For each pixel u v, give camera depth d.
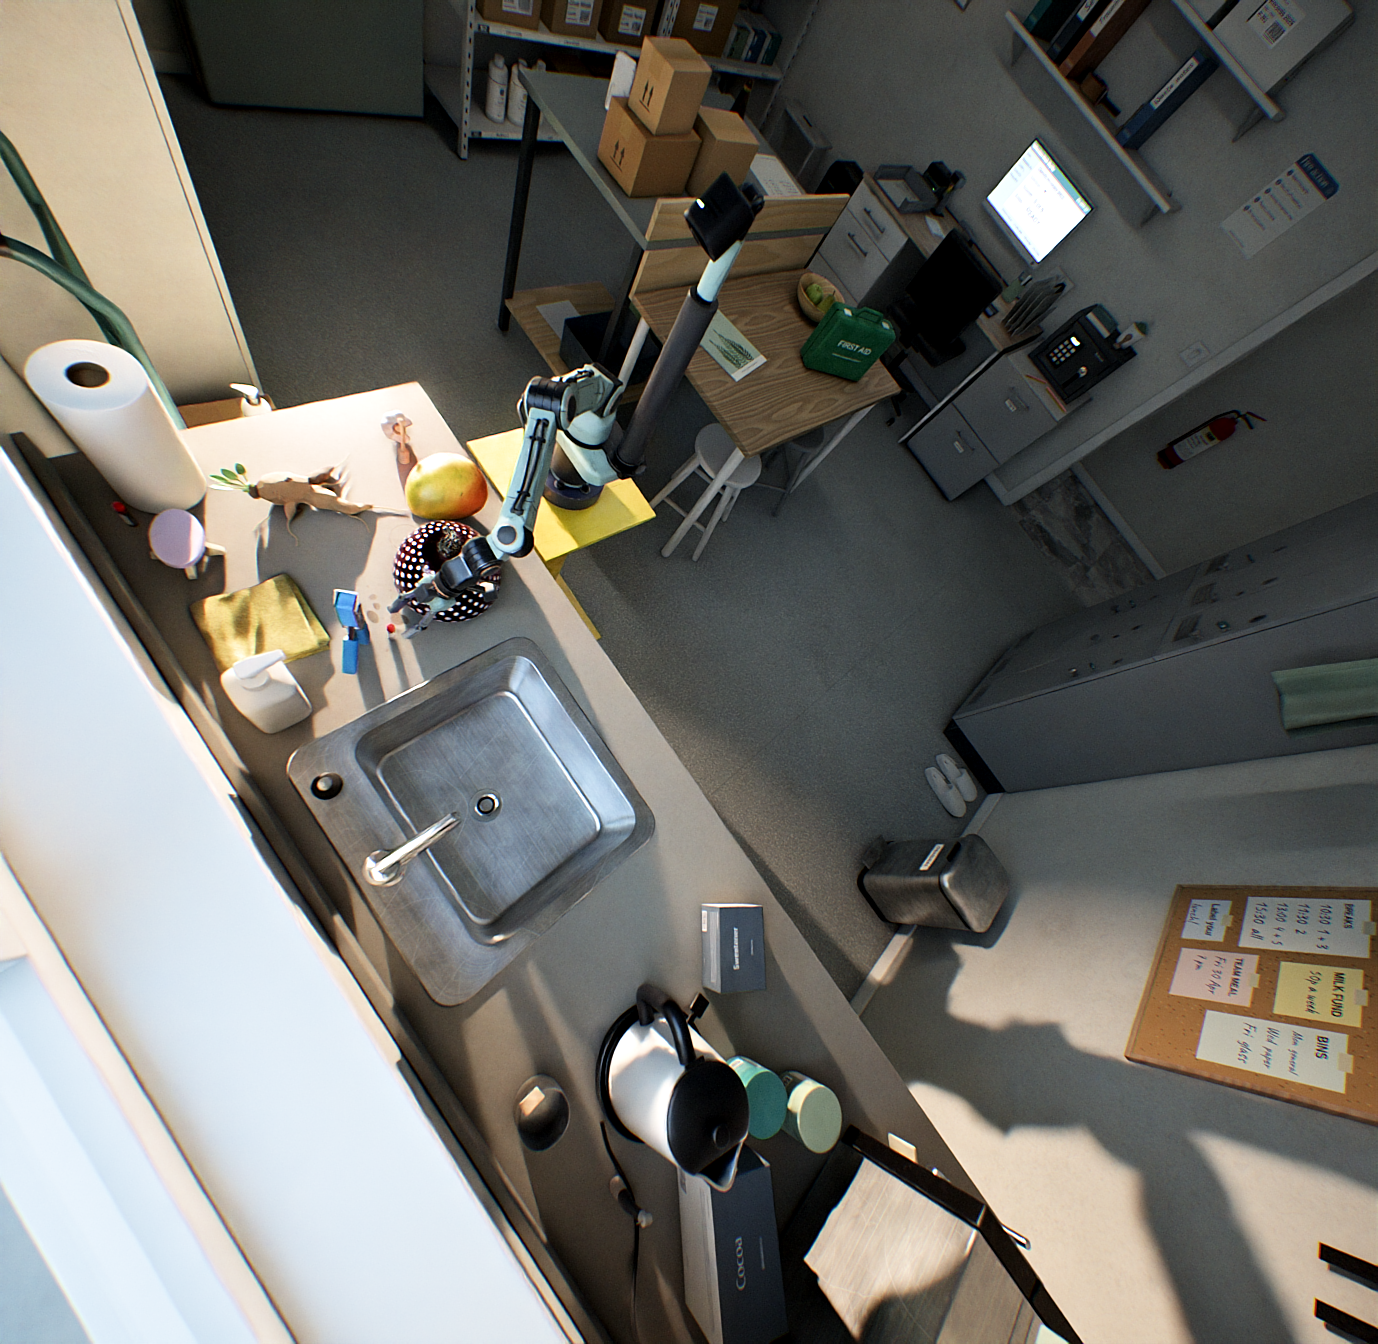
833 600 2.699
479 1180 0.677
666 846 0.998
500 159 2.826
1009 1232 0.787
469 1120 0.736
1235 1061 1.122
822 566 2.752
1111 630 2.318
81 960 0.475
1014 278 3.115
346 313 2.135
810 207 1.947
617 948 0.904
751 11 3.230
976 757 2.615
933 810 2.487
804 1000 1.004
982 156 2.970
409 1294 0.486
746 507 2.675
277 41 2.156
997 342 2.808
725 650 2.320
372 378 2.083
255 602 0.853
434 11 2.519
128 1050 0.468
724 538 2.543
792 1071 0.943
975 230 3.140
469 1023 0.787
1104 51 2.462
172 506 0.846
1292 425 3.414
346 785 0.824
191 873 0.523
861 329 1.872
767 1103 0.835
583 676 1.047
